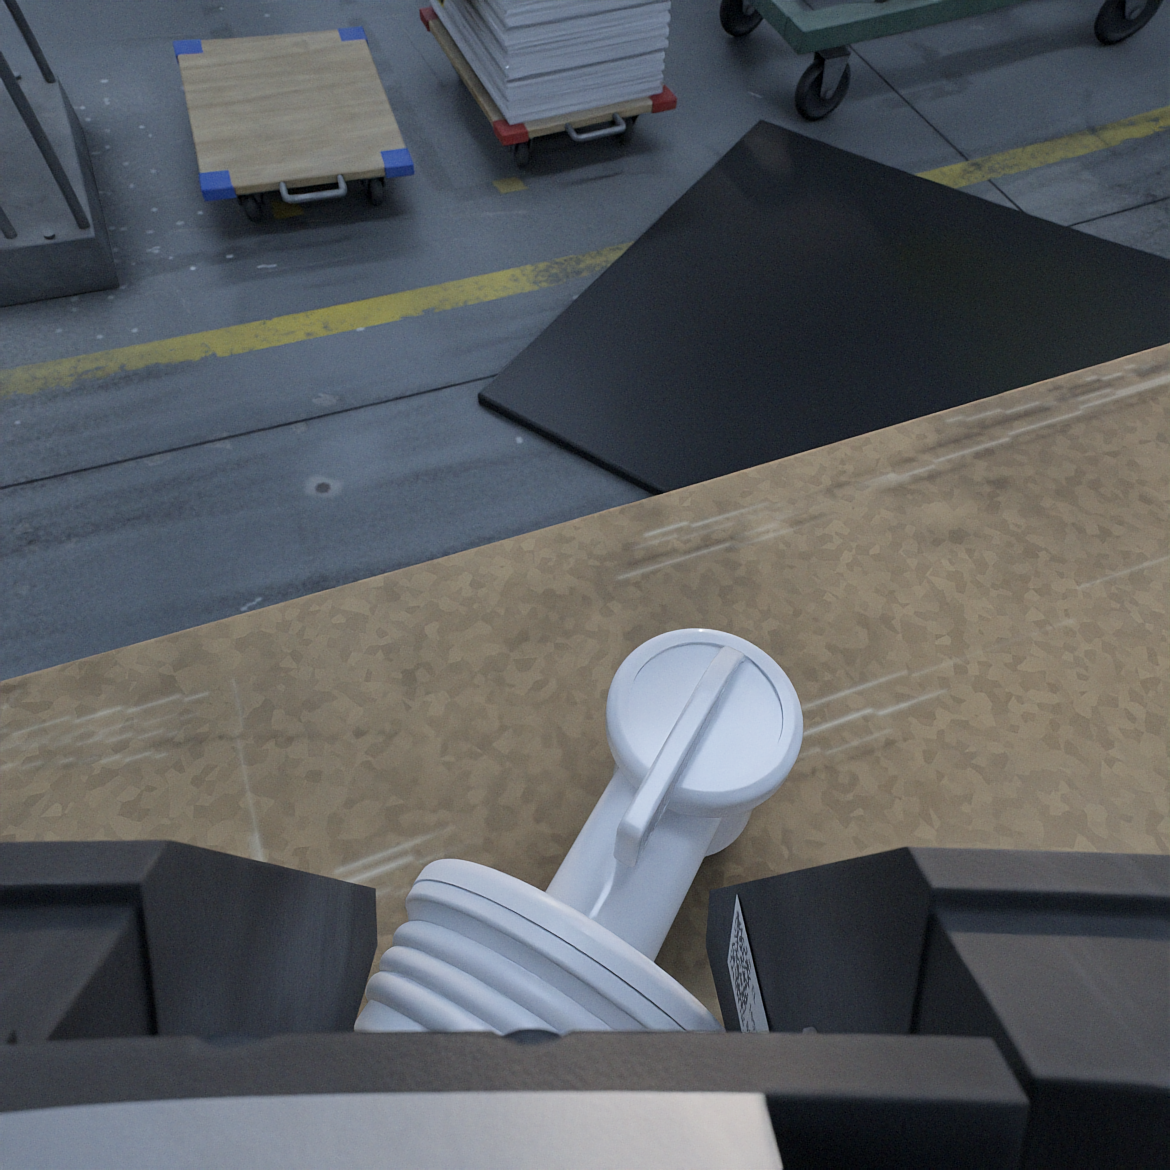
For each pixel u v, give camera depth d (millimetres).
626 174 1901
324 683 229
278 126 1725
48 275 1588
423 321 1633
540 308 1664
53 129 1719
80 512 1368
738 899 133
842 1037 52
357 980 141
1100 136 2006
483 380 1556
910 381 1556
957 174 1927
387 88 2044
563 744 222
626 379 1540
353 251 1732
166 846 69
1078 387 298
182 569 1317
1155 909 68
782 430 1485
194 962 75
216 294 1649
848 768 221
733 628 242
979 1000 61
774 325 1626
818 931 94
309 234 1754
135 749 218
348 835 208
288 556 1336
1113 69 2150
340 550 1346
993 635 244
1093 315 1659
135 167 1843
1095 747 227
